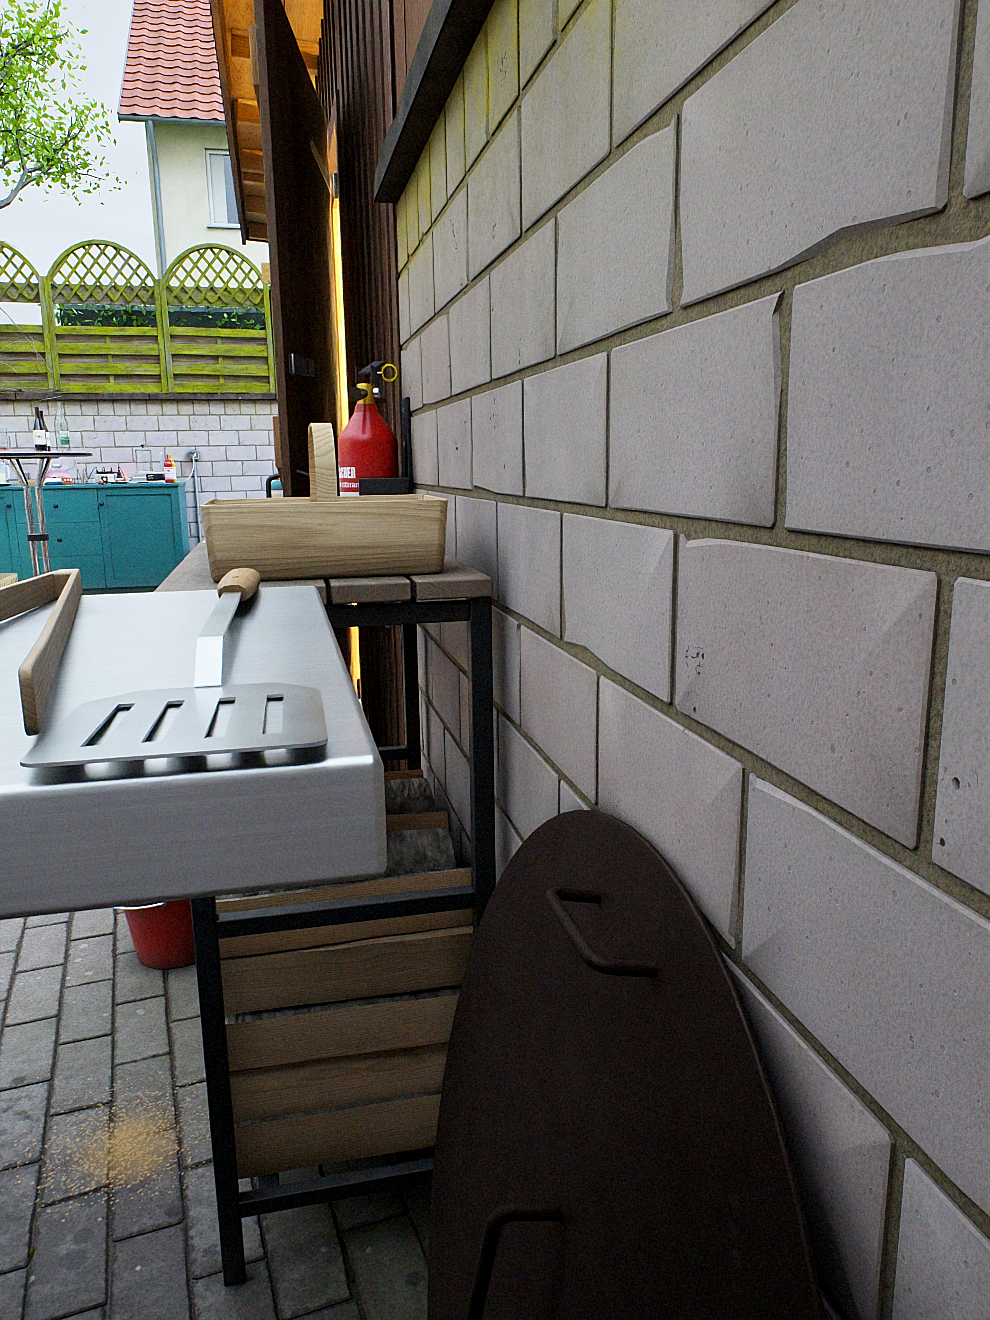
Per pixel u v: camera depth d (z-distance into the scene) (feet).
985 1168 1.164
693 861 1.966
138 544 23.867
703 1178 1.727
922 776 1.246
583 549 2.546
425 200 4.577
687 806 1.979
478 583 3.388
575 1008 2.414
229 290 25.273
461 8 3.179
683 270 1.839
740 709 1.722
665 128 1.900
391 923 3.842
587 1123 2.242
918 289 1.187
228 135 13.323
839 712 1.414
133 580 23.986
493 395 3.447
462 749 4.548
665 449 1.979
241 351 25.589
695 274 1.790
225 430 25.625
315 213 8.116
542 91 2.657
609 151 2.197
